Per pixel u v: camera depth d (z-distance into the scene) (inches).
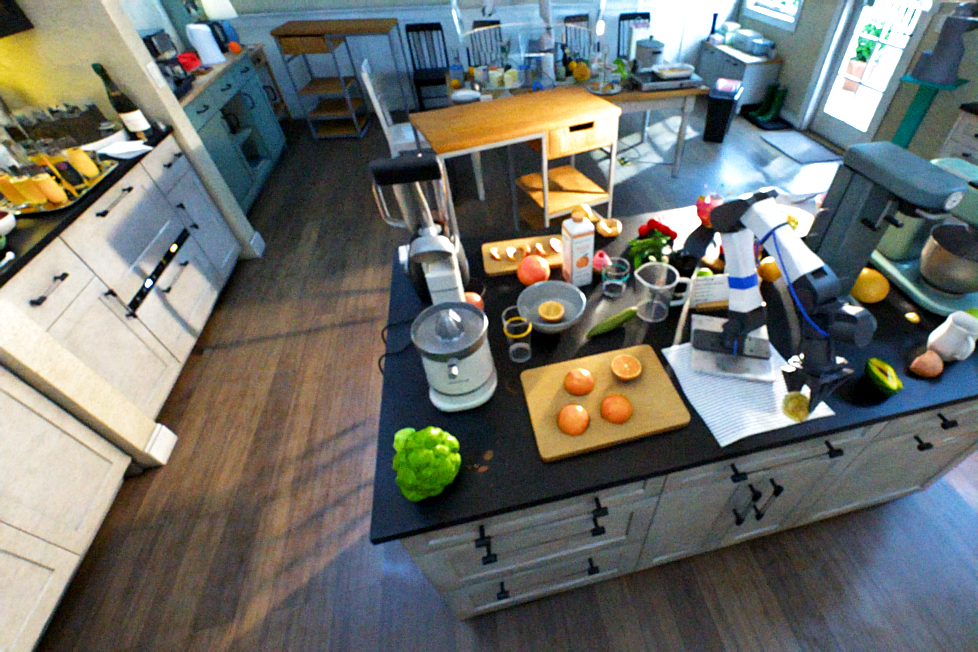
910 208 38.71
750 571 63.21
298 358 93.29
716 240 61.42
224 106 142.43
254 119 147.23
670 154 167.83
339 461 76.00
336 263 117.90
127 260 78.41
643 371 43.23
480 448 38.15
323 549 65.64
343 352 94.47
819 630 58.06
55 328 63.23
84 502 63.45
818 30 167.63
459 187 149.13
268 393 86.64
